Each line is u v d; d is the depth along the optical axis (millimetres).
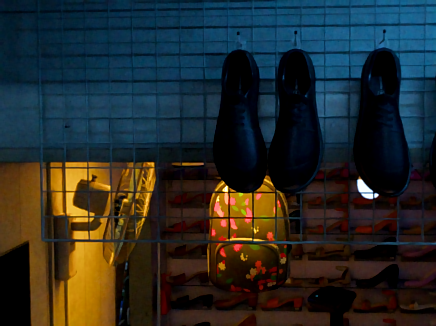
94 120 1840
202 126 1820
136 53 1821
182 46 1810
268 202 3299
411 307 5148
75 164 3223
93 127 1842
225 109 1640
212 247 3359
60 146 1852
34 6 1833
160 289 4804
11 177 2519
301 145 1627
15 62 1847
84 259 3358
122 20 1818
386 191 1629
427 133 1777
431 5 1756
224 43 1802
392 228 5056
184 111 1821
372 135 1617
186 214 5319
